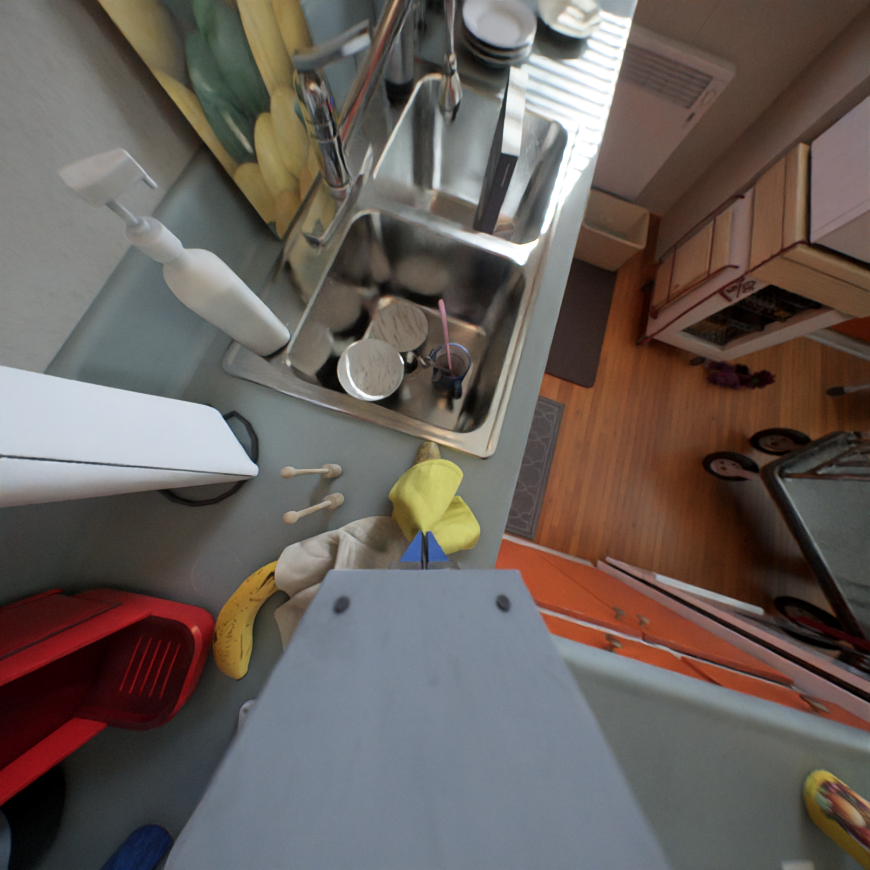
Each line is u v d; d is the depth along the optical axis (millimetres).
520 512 1126
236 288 212
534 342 336
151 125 208
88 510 240
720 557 1184
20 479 117
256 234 317
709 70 901
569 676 60
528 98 416
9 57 144
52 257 181
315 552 246
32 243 172
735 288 887
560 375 1260
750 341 1075
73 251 190
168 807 221
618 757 261
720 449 1284
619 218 1345
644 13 871
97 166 132
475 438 303
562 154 403
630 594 769
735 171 1019
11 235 163
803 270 772
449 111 327
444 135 471
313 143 283
